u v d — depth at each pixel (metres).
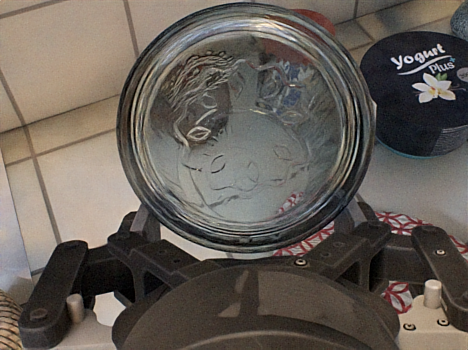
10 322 0.320
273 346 0.108
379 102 0.422
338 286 0.139
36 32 0.445
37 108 0.498
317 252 0.189
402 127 0.425
